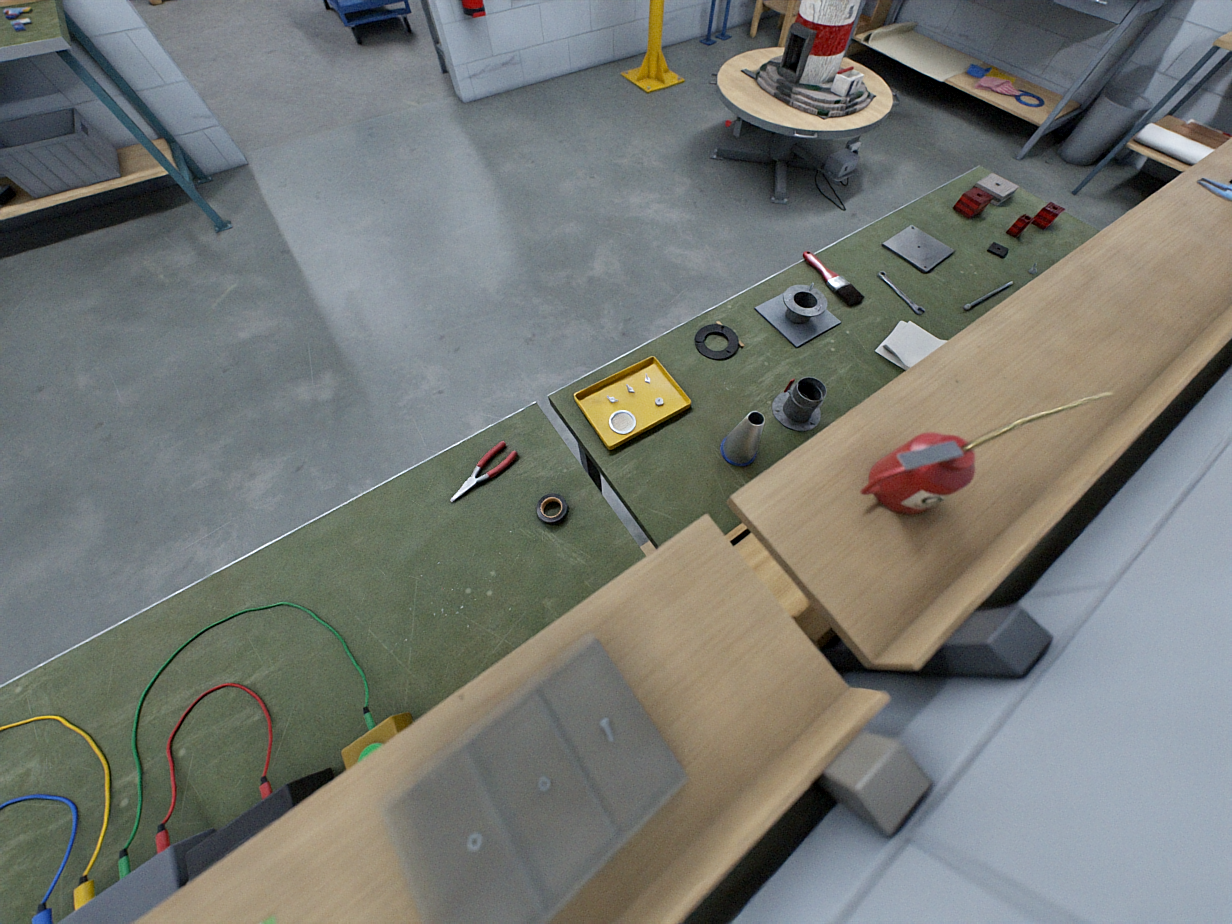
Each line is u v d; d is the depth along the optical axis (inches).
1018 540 13.71
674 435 35.08
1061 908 5.74
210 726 24.89
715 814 11.37
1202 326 20.59
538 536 30.76
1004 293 44.24
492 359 81.10
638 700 12.58
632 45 142.85
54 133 87.56
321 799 11.32
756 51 108.31
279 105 123.85
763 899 9.69
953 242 48.04
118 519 64.60
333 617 27.85
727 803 11.49
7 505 65.21
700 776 11.75
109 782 23.49
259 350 80.73
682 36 150.40
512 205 104.03
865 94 94.97
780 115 93.02
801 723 12.41
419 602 28.43
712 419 35.92
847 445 16.92
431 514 31.35
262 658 26.63
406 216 100.98
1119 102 113.10
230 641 27.03
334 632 27.29
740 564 14.56
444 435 72.96
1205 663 7.37
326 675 26.27
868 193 110.19
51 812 22.90
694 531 15.08
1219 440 13.56
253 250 93.99
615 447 34.23
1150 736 6.93
